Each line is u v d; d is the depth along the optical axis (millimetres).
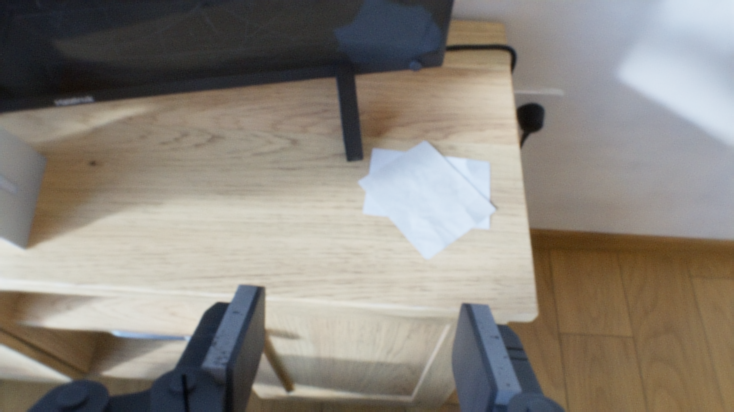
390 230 493
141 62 467
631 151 883
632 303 1122
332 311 511
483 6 650
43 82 468
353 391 879
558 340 1077
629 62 714
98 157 527
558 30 675
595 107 795
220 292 458
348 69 508
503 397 109
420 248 484
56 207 497
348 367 735
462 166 532
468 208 506
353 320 555
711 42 675
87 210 496
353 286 464
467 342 133
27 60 445
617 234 1127
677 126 821
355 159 525
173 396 96
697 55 695
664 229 1105
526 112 776
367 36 481
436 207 506
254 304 129
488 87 589
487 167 532
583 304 1118
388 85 587
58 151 530
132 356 951
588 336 1083
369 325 567
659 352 1068
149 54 461
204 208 500
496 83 593
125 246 478
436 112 568
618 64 718
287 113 562
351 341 623
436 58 519
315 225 494
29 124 547
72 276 462
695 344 1079
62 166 521
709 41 674
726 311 1117
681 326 1098
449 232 493
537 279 1145
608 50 698
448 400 1012
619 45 689
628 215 1064
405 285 466
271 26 455
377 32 479
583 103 789
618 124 826
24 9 403
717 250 1147
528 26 672
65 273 463
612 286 1141
